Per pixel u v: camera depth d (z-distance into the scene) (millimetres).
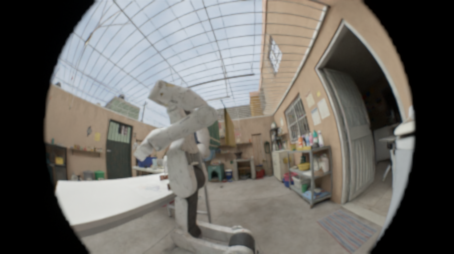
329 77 1025
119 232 399
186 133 427
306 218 802
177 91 379
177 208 446
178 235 374
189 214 444
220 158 4218
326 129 1182
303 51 1256
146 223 800
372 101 1390
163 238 633
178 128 413
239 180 3475
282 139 3409
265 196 1840
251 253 294
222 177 3640
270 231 793
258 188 2402
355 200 553
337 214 568
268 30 2291
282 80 2589
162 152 4520
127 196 361
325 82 1054
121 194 355
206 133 752
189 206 452
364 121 811
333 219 537
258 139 4114
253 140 4141
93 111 1355
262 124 4208
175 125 418
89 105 1193
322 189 1141
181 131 417
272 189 2150
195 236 424
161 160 2253
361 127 792
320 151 1358
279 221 938
